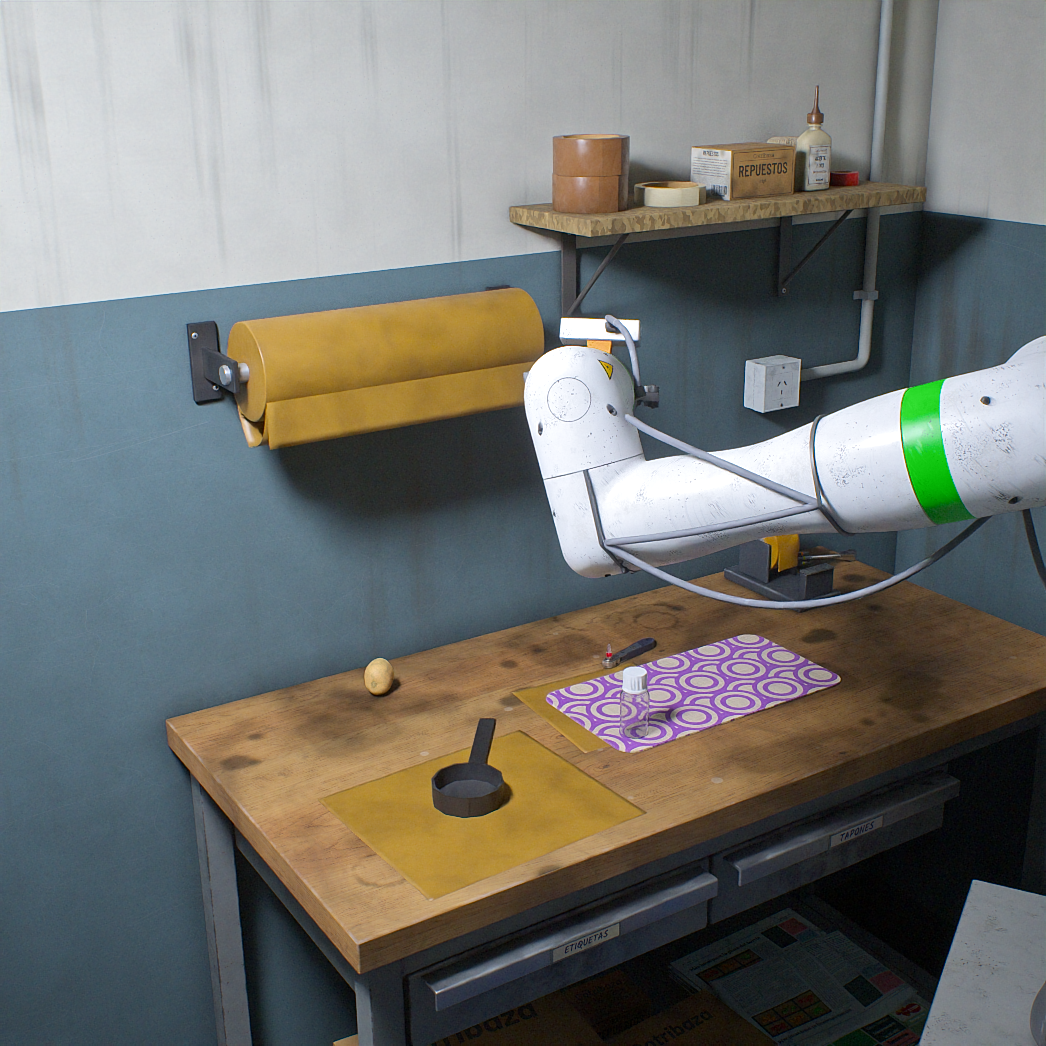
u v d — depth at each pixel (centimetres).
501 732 184.3
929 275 242.2
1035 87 217.4
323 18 175.3
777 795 170.6
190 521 184.1
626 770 174.3
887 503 120.6
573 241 203.2
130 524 179.8
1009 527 237.6
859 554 256.0
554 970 161.4
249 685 195.5
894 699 191.5
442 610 209.6
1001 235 227.9
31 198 162.6
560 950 156.0
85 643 180.9
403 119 184.8
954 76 229.9
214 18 168.2
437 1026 154.0
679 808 165.6
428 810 166.1
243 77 172.0
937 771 190.3
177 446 180.3
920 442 117.7
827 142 206.7
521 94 193.1
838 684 196.2
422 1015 152.4
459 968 151.9
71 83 161.5
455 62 186.6
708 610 221.9
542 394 136.5
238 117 173.0
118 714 186.1
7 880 184.0
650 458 223.2
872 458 120.0
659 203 193.0
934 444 117.0
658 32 202.3
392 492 199.4
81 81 162.1
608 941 164.9
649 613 221.1
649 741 180.8
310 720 188.4
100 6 160.9
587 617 220.0
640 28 200.5
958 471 116.4
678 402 223.2
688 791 169.3
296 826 163.2
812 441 124.2
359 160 183.0
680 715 187.5
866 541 256.0
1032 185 221.1
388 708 191.4
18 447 169.6
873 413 121.6
